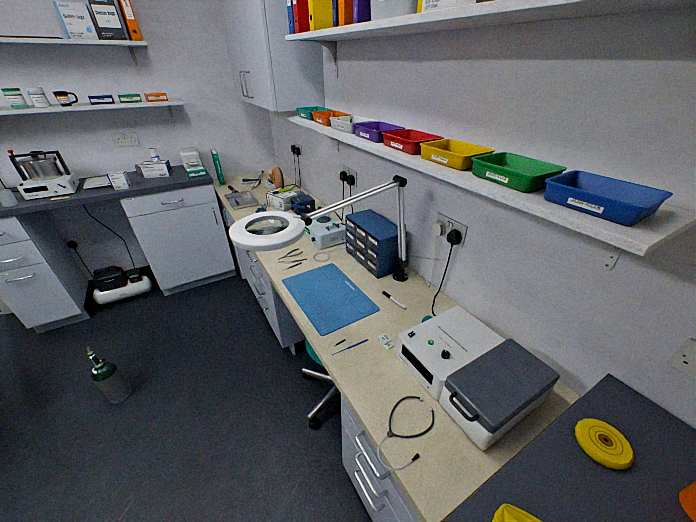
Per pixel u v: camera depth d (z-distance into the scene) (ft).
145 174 6.870
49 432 5.063
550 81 2.392
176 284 7.804
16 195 6.027
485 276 3.511
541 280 2.937
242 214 6.369
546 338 3.071
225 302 7.790
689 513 1.769
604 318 2.553
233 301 7.823
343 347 3.413
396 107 3.965
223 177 7.821
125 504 4.242
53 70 5.915
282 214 3.164
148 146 7.276
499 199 2.209
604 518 1.774
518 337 3.362
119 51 6.250
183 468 4.617
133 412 5.352
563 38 2.242
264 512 4.167
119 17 6.019
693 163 1.867
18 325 7.111
